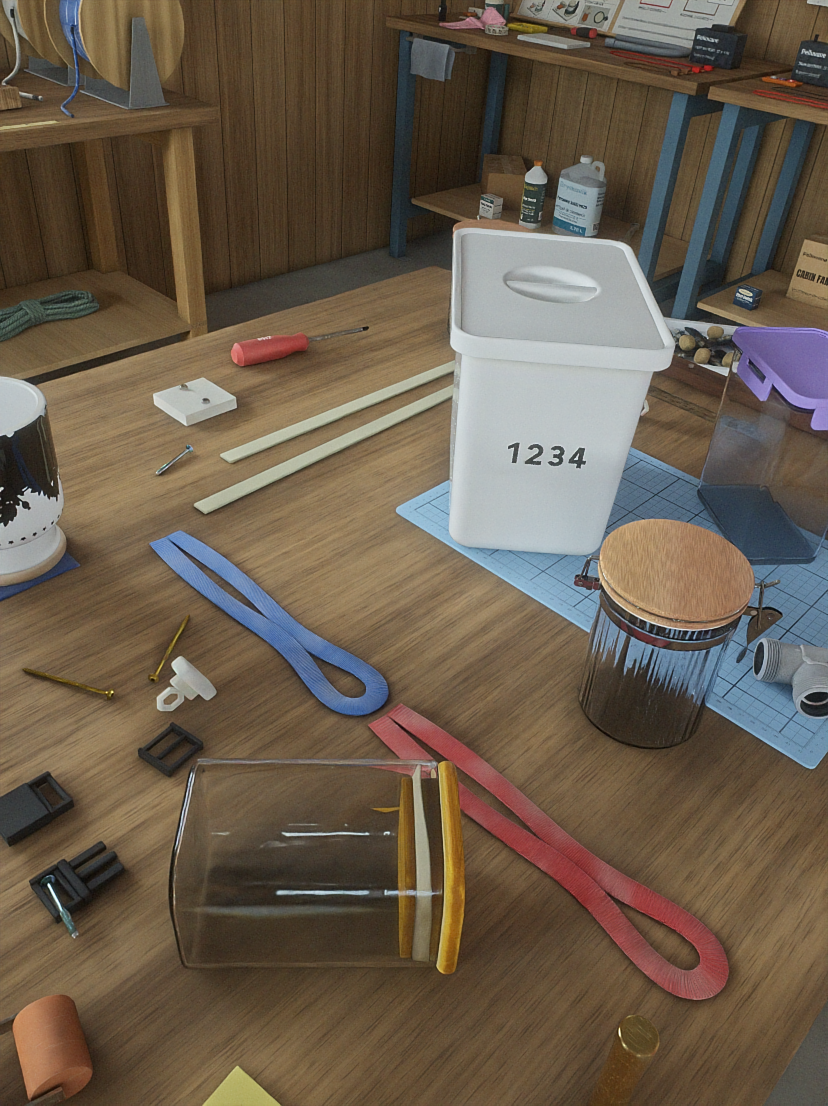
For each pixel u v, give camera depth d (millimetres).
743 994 537
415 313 1320
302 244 3560
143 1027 499
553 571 847
